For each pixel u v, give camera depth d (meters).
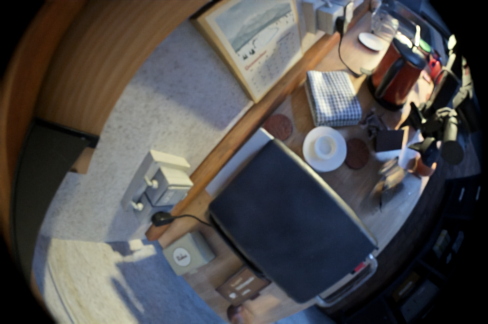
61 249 0.184
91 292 0.176
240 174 0.196
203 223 0.499
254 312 0.374
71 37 0.060
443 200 0.479
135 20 0.109
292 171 0.171
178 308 0.394
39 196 0.053
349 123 0.369
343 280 0.297
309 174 0.163
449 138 0.069
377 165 0.333
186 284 0.561
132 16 0.101
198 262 0.429
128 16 0.098
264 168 0.184
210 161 0.486
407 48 0.138
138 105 0.231
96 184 0.253
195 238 0.475
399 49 0.155
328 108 0.362
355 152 0.363
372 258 0.113
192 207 0.548
